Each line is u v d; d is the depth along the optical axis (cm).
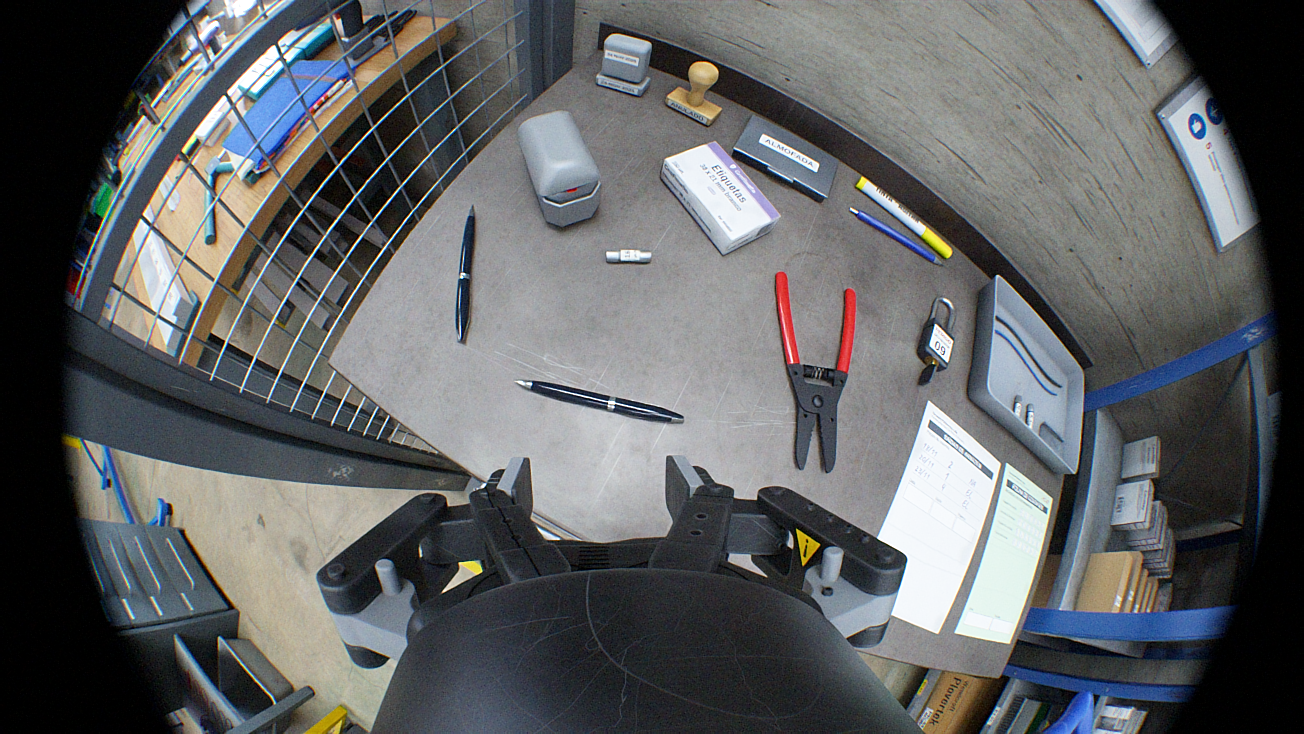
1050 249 40.2
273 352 109.6
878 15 29.2
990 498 39.4
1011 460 41.3
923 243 45.8
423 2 45.0
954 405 41.1
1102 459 42.4
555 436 33.8
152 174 6.3
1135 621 18.9
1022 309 43.7
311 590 94.3
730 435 36.2
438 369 33.3
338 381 113.6
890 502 37.2
